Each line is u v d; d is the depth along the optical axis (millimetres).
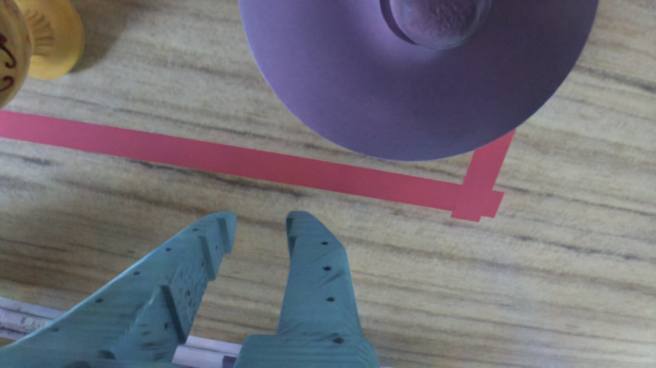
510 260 243
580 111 198
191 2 182
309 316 73
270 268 254
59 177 229
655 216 225
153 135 214
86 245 252
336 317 73
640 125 199
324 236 99
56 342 66
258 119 208
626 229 230
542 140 206
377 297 261
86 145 218
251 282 260
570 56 99
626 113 197
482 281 252
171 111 207
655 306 258
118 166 224
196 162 221
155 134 214
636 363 286
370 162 217
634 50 182
